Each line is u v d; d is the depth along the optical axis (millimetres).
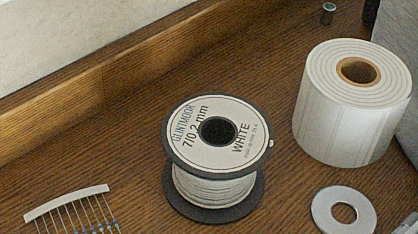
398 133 398
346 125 355
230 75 448
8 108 348
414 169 389
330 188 370
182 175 342
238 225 349
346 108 346
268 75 451
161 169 377
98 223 338
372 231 348
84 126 400
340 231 347
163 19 423
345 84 358
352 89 355
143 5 403
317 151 384
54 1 342
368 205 362
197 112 345
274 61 464
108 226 338
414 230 318
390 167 389
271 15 510
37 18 340
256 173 375
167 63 438
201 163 317
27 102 353
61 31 360
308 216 357
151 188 365
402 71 370
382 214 361
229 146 327
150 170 375
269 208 359
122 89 416
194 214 349
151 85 435
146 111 414
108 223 339
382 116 350
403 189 376
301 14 514
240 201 353
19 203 351
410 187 378
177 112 344
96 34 385
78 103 388
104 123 403
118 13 389
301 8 521
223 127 348
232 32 482
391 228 354
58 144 387
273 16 509
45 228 339
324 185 375
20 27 334
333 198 365
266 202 362
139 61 411
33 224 341
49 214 347
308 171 383
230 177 311
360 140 364
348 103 346
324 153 382
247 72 452
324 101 353
